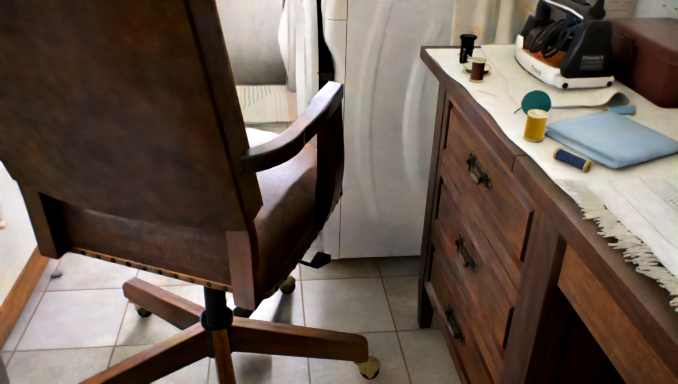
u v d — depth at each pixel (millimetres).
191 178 889
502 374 1067
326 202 1198
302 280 1885
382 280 1898
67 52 767
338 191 1224
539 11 1323
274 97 3322
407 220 1913
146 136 844
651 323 605
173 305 1525
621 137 944
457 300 1337
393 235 1934
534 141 968
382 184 1842
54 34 751
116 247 1142
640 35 1195
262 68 3482
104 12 709
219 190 899
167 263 1124
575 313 924
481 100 1144
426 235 1563
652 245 706
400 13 1605
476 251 1189
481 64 1217
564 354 962
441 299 1447
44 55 783
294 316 1731
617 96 1178
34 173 1016
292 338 1456
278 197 1151
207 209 934
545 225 879
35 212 1124
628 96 1194
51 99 842
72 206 1151
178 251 1091
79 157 920
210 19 739
